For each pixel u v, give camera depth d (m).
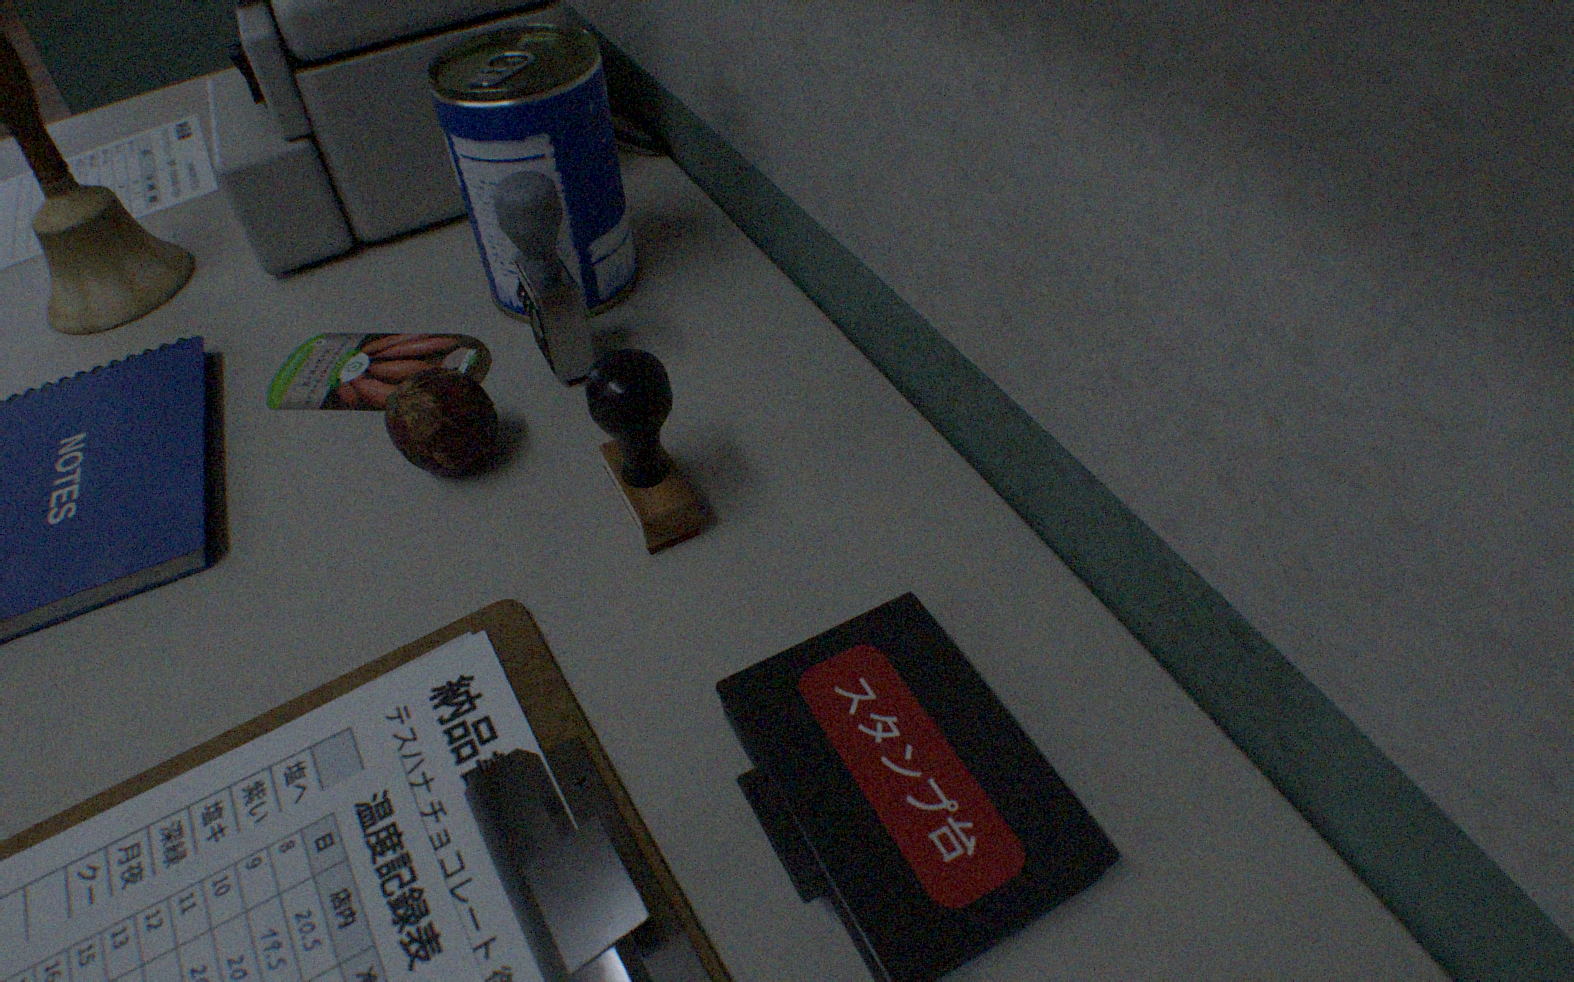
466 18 0.427
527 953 0.234
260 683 0.299
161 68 1.470
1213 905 0.238
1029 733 0.275
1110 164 0.233
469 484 0.358
